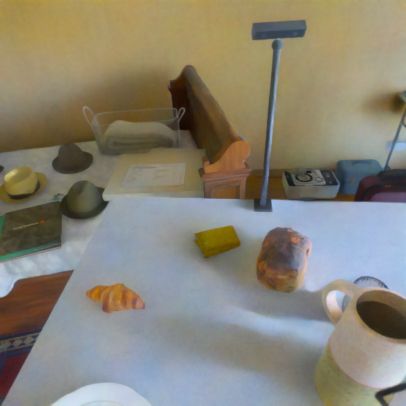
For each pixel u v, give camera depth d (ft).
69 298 2.650
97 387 2.018
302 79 7.539
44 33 7.324
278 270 2.472
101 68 7.717
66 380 2.126
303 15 6.740
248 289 2.643
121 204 3.653
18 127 8.868
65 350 2.292
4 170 6.373
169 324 2.420
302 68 7.389
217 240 2.928
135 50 7.409
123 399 1.962
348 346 1.608
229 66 7.478
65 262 4.753
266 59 7.325
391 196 5.618
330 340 1.824
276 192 8.597
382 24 6.737
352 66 7.285
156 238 3.178
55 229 4.730
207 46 7.246
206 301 2.568
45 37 7.376
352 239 3.049
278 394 2.002
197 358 2.205
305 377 2.075
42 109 8.485
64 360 2.235
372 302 1.732
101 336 2.366
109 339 2.345
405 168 8.788
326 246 2.991
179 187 5.114
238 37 7.087
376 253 2.895
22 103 8.421
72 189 5.046
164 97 8.047
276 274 2.483
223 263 2.880
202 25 6.992
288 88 7.690
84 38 7.329
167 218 3.418
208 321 2.426
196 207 3.547
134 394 1.975
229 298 2.581
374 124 8.085
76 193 5.000
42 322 5.257
